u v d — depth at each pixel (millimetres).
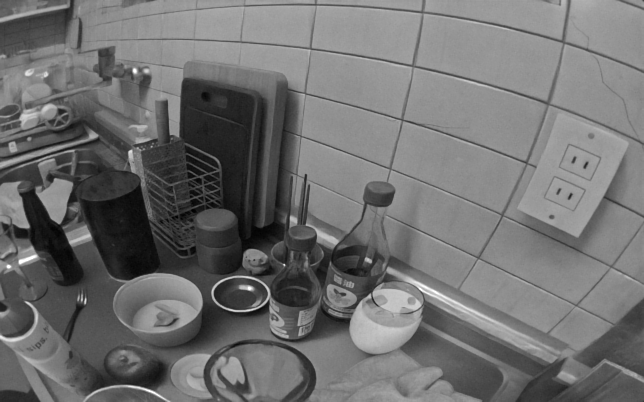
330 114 481
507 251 383
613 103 233
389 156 447
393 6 339
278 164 559
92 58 1111
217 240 542
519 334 403
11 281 482
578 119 260
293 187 601
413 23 337
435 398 345
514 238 371
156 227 662
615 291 290
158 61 744
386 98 411
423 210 447
